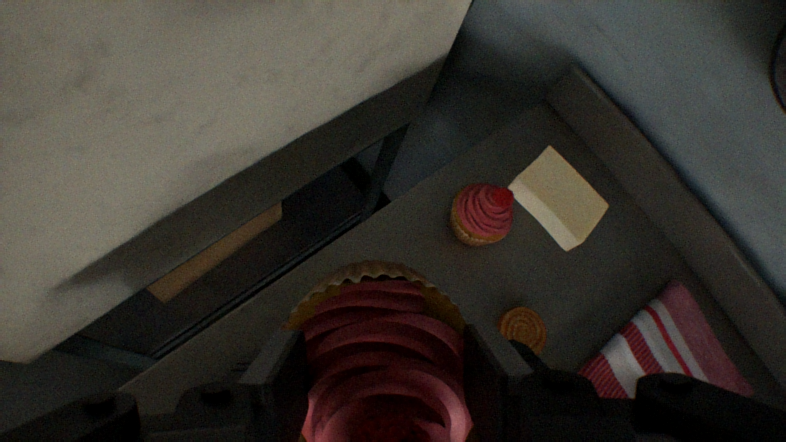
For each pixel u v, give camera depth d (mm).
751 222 454
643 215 531
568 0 501
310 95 478
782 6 326
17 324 425
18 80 228
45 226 344
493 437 81
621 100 520
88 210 370
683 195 472
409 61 565
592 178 537
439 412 104
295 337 105
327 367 113
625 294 484
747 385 442
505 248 479
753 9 346
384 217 468
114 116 307
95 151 321
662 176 483
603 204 487
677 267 512
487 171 511
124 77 285
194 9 280
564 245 484
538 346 437
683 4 396
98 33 243
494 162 518
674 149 494
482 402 92
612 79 514
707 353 459
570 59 549
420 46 549
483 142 526
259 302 414
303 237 1063
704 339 463
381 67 530
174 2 264
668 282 489
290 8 343
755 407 53
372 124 659
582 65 539
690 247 498
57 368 1028
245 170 517
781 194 410
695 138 464
